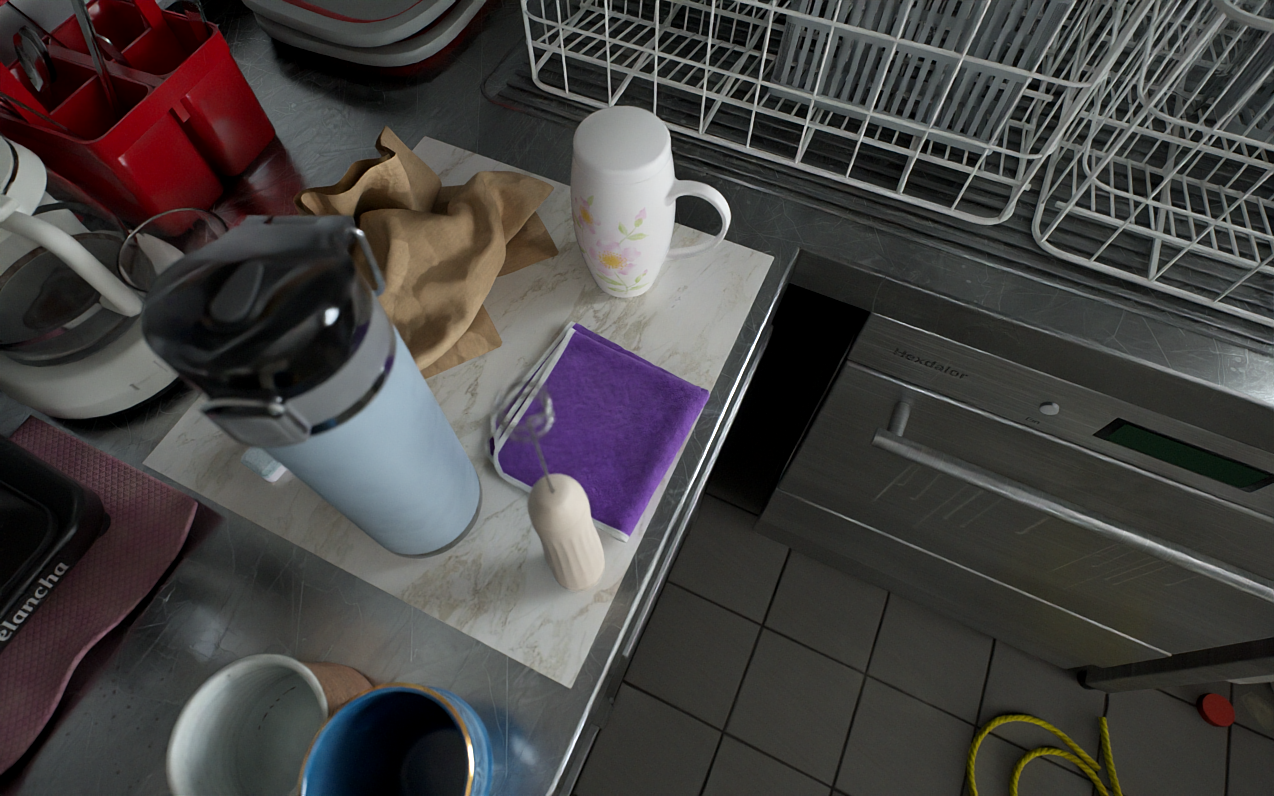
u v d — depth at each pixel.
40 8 0.600
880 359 0.695
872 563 1.163
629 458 0.478
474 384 0.517
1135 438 0.625
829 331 1.604
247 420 0.245
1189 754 1.182
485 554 0.455
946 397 0.704
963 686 1.238
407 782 0.388
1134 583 0.838
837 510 1.047
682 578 1.338
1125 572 0.826
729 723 1.216
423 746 0.396
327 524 0.466
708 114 0.639
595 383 0.507
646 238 0.476
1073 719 1.210
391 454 0.319
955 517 0.900
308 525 0.466
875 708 1.224
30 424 0.506
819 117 0.636
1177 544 0.660
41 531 0.424
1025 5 0.556
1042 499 0.682
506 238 0.568
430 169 0.590
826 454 0.914
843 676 1.250
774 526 1.252
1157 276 0.536
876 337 0.670
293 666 0.350
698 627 1.294
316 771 0.315
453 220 0.512
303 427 0.259
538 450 0.265
